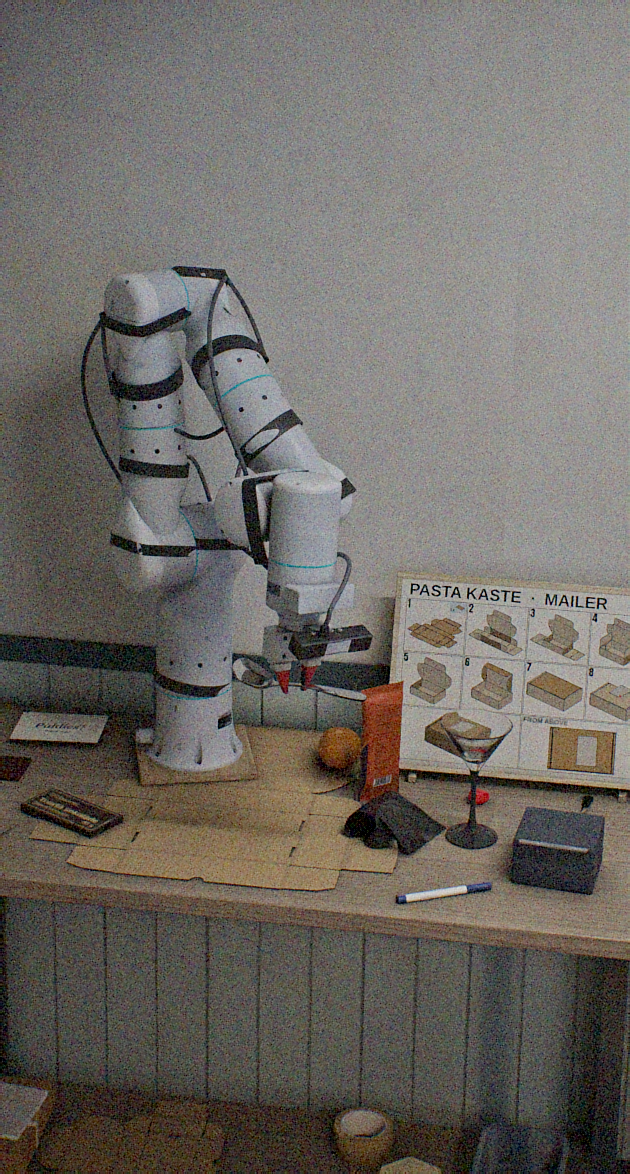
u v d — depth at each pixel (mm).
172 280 3082
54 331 3350
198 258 3274
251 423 3012
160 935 3664
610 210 3146
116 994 3717
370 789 3224
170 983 3691
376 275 3236
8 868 3003
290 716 3492
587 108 3105
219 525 2940
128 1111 3675
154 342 3084
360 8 3113
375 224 3211
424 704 3314
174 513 3162
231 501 2916
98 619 3497
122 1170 3502
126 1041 3744
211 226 3254
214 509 2945
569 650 3285
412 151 3167
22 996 3750
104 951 3696
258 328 3294
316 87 3160
